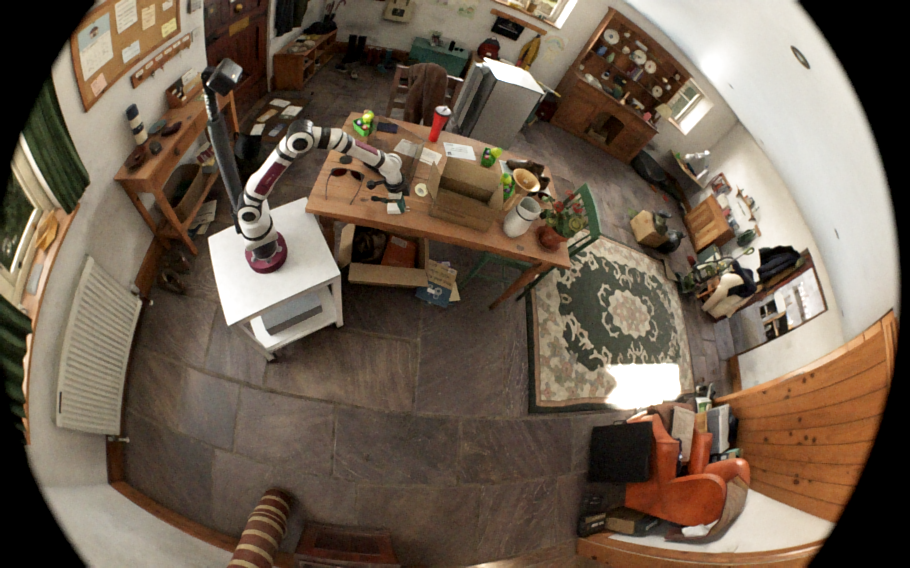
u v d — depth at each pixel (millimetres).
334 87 2560
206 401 1190
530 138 3137
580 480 1657
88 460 398
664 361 2372
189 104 1007
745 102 1294
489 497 1468
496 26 2596
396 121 1412
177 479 899
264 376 1385
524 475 1582
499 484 1521
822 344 1272
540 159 2993
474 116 2250
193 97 1036
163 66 679
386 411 1534
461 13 2508
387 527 1237
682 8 696
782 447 724
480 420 1665
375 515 1253
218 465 1064
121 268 930
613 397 2006
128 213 912
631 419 1713
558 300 2203
